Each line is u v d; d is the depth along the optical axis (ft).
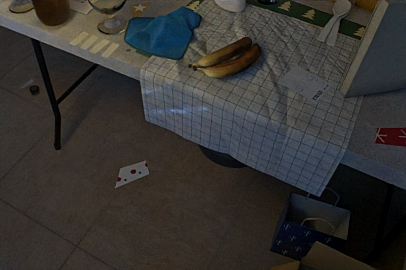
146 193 4.935
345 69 2.873
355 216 4.768
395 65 2.515
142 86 2.941
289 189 5.005
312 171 2.666
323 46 3.041
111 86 6.147
